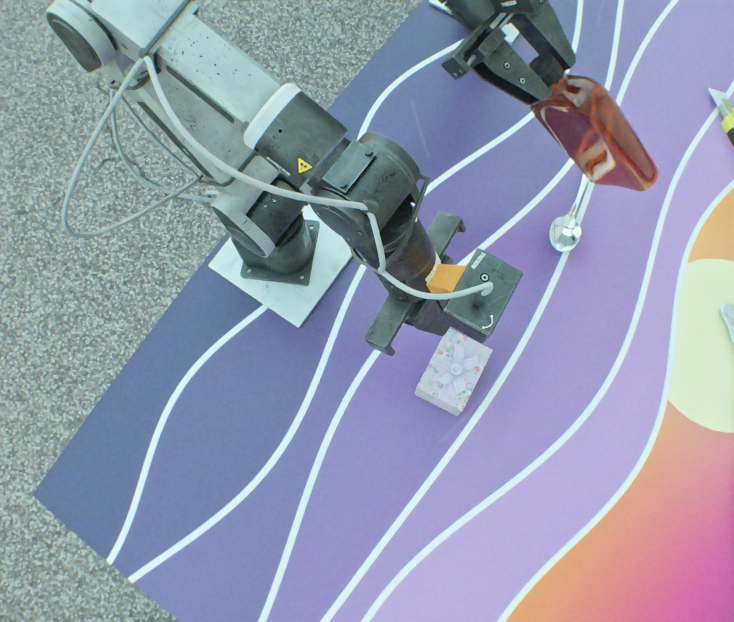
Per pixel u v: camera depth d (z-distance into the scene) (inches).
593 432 28.67
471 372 27.51
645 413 28.85
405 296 21.84
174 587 27.04
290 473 28.47
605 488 27.92
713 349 29.65
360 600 26.79
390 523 27.74
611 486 27.93
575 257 31.16
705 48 34.96
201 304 30.86
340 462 28.57
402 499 28.04
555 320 30.26
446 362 27.66
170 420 29.25
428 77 34.40
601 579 26.74
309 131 16.99
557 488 27.99
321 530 27.71
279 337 30.30
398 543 27.48
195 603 26.82
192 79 16.69
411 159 18.00
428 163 32.81
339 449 28.74
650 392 29.13
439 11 35.81
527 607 26.51
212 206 24.53
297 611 26.69
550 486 28.03
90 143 16.86
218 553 27.47
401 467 28.45
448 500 27.98
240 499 28.16
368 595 26.85
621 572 26.80
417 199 19.08
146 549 27.54
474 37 20.99
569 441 28.59
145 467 28.63
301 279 30.60
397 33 35.36
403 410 29.19
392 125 33.52
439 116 33.64
